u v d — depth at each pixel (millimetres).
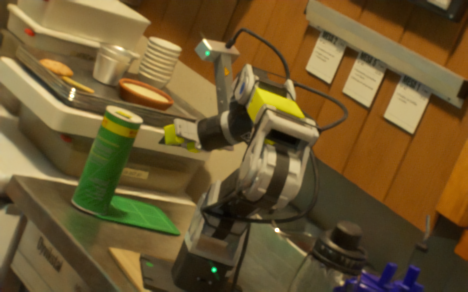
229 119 1814
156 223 2059
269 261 2067
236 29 2402
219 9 2459
